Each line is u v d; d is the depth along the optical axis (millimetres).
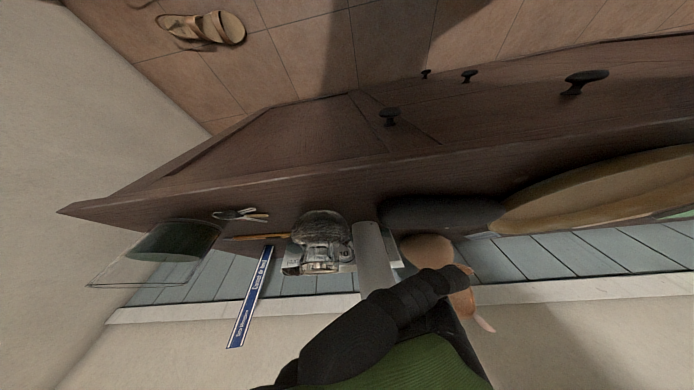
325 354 51
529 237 398
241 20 514
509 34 580
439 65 649
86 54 488
